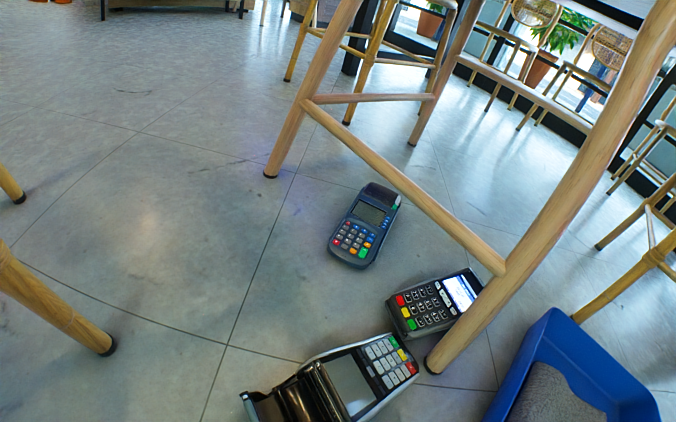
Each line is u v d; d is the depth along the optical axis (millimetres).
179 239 430
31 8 1395
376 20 1138
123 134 587
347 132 435
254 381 311
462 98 1667
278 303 398
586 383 394
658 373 439
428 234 600
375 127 951
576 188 234
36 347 243
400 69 1806
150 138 602
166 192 496
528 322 481
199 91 839
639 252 844
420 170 805
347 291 443
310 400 291
